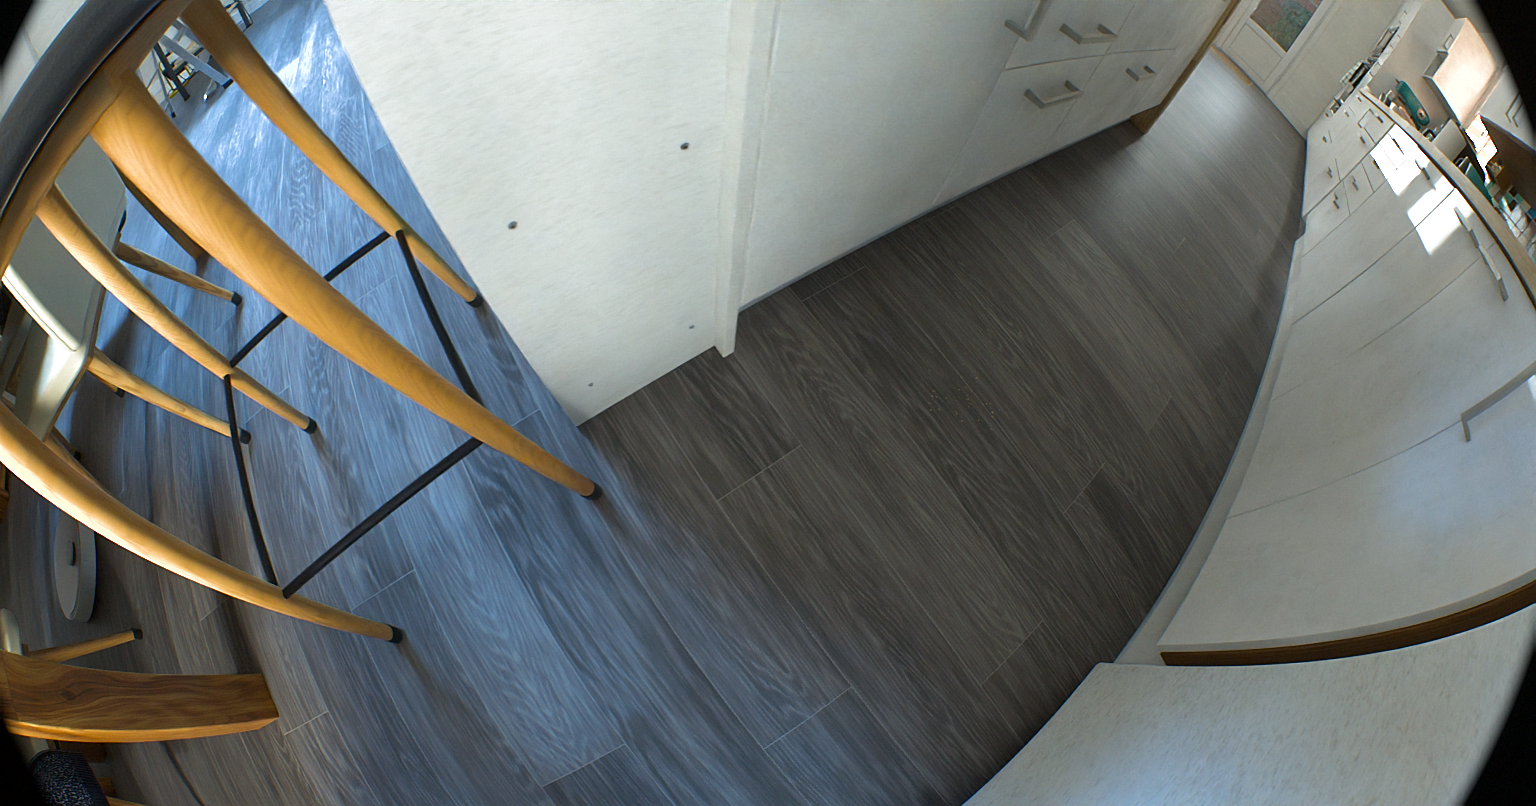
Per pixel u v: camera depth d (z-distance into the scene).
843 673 0.619
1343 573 0.267
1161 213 1.107
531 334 0.479
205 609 0.490
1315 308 0.741
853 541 0.694
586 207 0.387
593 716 0.566
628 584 0.643
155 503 0.531
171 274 0.514
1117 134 1.245
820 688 0.609
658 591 0.644
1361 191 0.713
